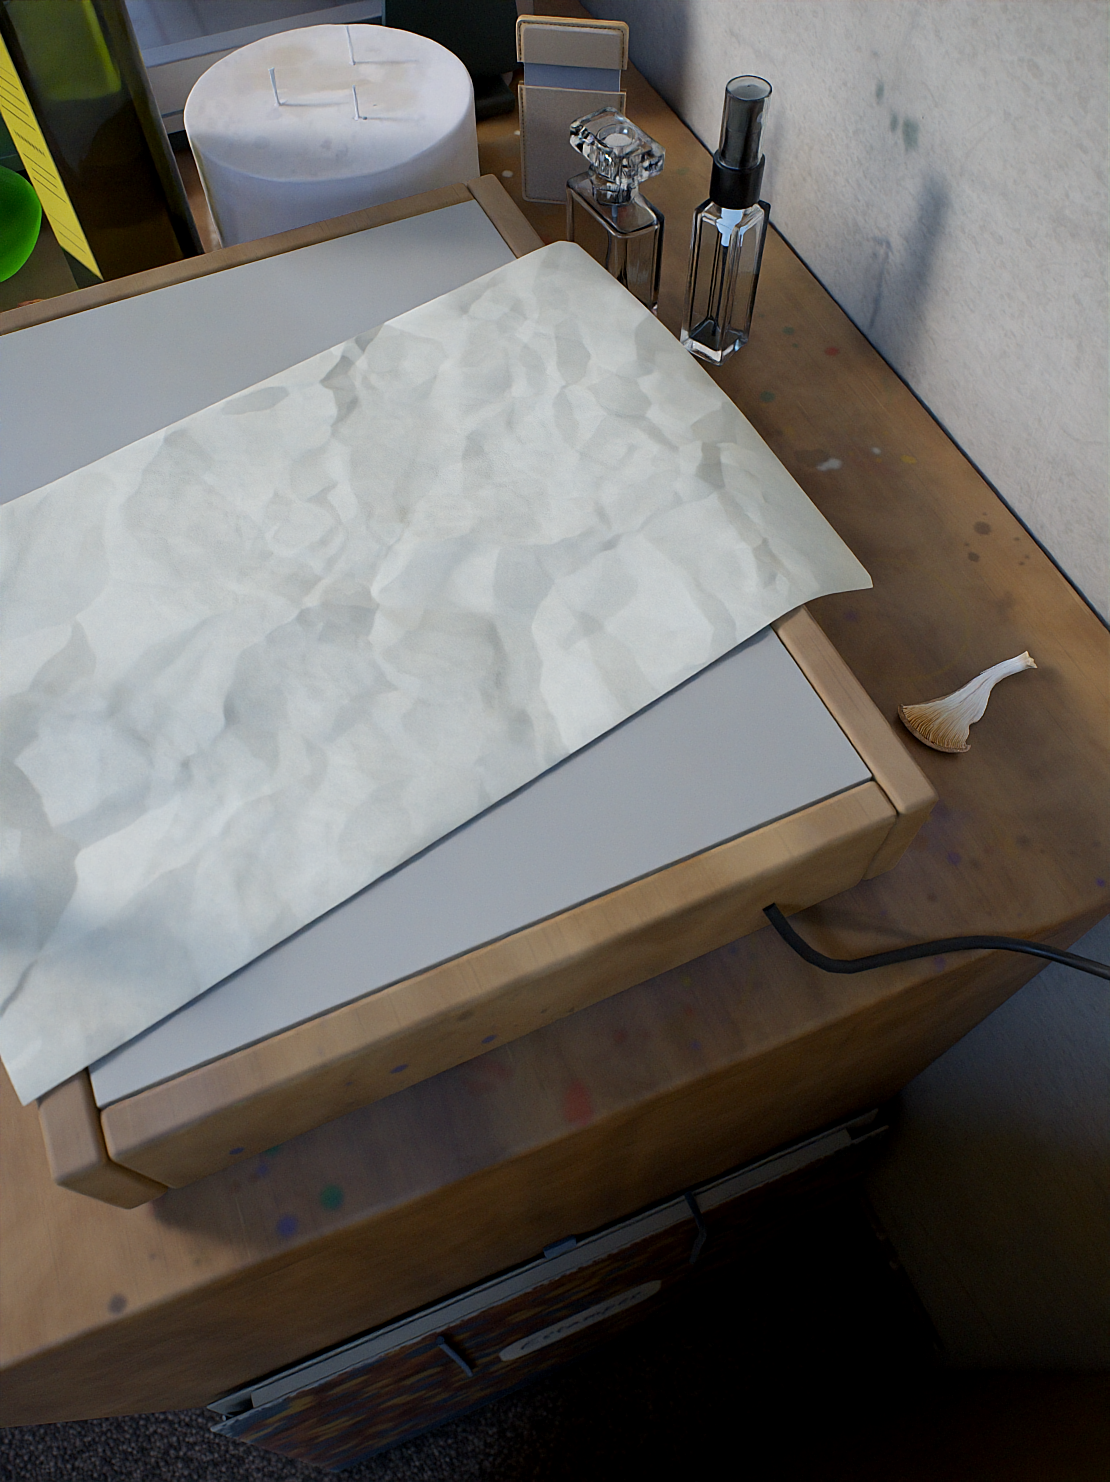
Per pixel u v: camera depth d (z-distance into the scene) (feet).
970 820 1.351
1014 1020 2.148
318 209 1.728
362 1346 2.422
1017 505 1.618
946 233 1.558
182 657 1.247
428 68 1.849
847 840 1.125
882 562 1.563
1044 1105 2.147
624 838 1.126
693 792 1.152
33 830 1.134
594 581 1.294
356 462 1.399
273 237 1.645
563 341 1.508
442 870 1.111
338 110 1.790
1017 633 1.495
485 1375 3.018
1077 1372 2.400
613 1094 1.190
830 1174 2.775
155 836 1.132
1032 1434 1.979
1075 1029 1.948
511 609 1.274
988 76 1.378
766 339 1.809
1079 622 1.503
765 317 1.837
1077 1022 1.935
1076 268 1.353
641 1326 3.385
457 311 1.546
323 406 1.453
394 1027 1.027
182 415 1.455
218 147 1.738
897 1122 2.941
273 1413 2.421
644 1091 1.191
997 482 1.643
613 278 1.584
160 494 1.377
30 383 1.493
